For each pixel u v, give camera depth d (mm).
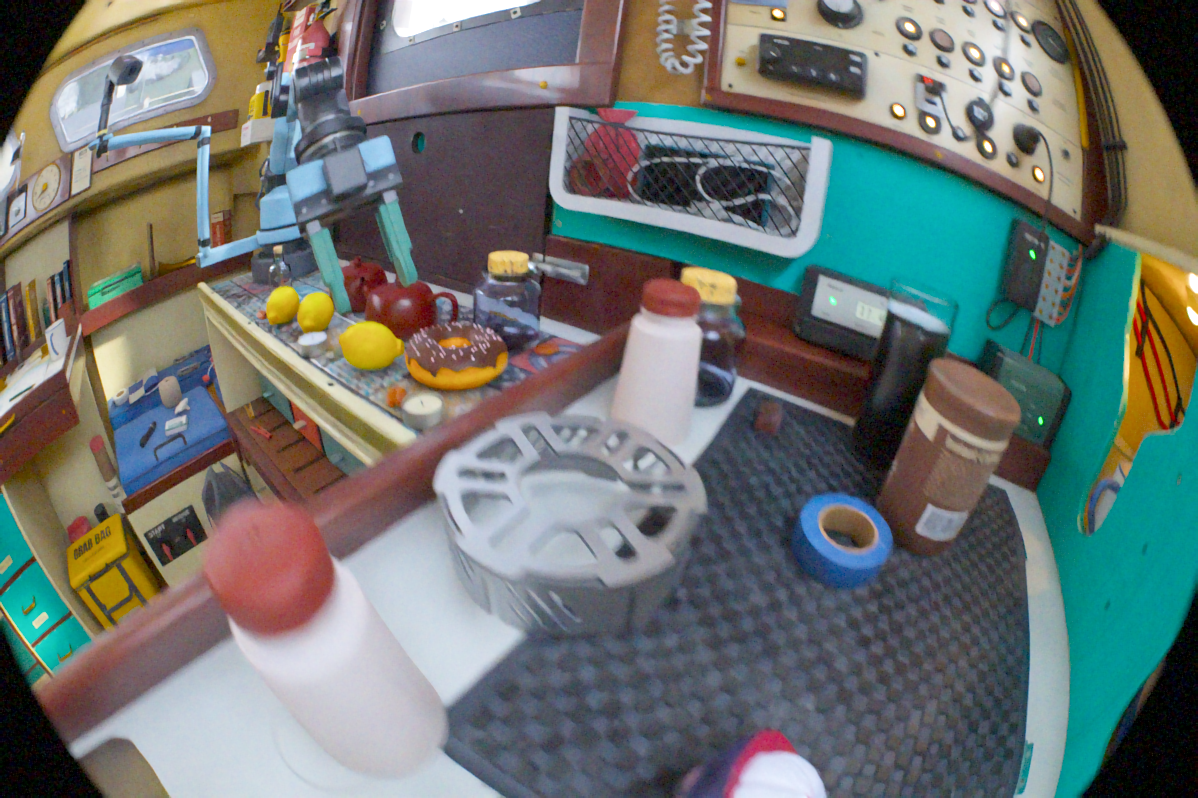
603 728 151
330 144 297
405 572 216
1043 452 282
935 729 124
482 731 144
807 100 359
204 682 118
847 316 407
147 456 710
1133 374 209
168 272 974
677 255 515
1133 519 104
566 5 481
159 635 106
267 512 97
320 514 198
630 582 175
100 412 885
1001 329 332
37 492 399
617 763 136
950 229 335
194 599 130
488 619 199
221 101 809
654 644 192
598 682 172
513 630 196
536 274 617
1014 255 279
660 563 182
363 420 371
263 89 826
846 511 254
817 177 361
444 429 274
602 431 267
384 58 681
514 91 518
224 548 82
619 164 489
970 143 277
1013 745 86
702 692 168
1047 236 245
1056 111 181
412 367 439
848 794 108
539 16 507
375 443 371
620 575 176
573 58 515
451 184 639
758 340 430
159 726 78
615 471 238
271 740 110
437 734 131
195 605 129
